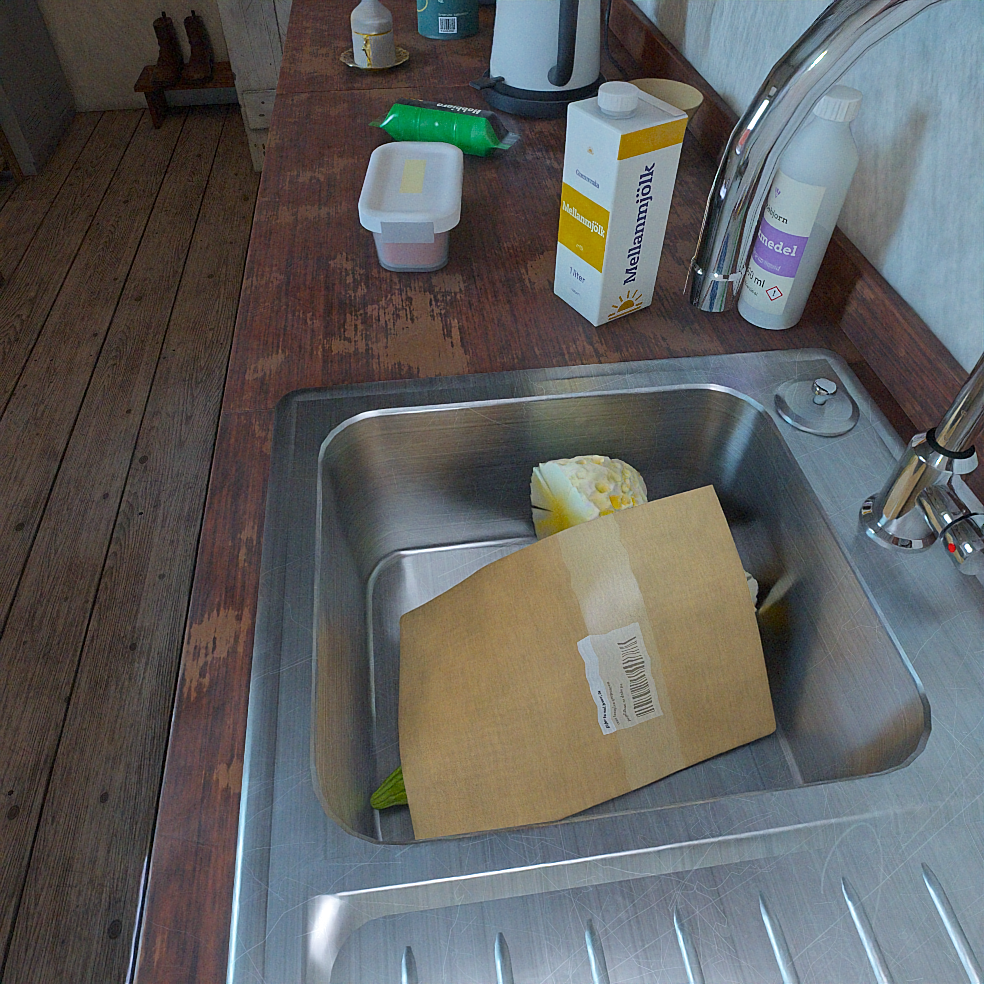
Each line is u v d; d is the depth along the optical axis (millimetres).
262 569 492
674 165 603
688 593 564
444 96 1060
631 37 1174
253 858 370
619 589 570
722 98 919
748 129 290
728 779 573
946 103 549
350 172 893
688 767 579
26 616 1508
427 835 526
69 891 1164
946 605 478
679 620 564
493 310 701
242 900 357
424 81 1099
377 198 716
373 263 755
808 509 549
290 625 464
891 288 627
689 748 575
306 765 404
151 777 1290
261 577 487
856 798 395
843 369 639
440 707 571
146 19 3041
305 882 365
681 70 992
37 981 1080
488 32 1258
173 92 3264
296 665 445
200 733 419
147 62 3161
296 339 668
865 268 648
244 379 629
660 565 567
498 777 541
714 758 584
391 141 954
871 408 605
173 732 419
